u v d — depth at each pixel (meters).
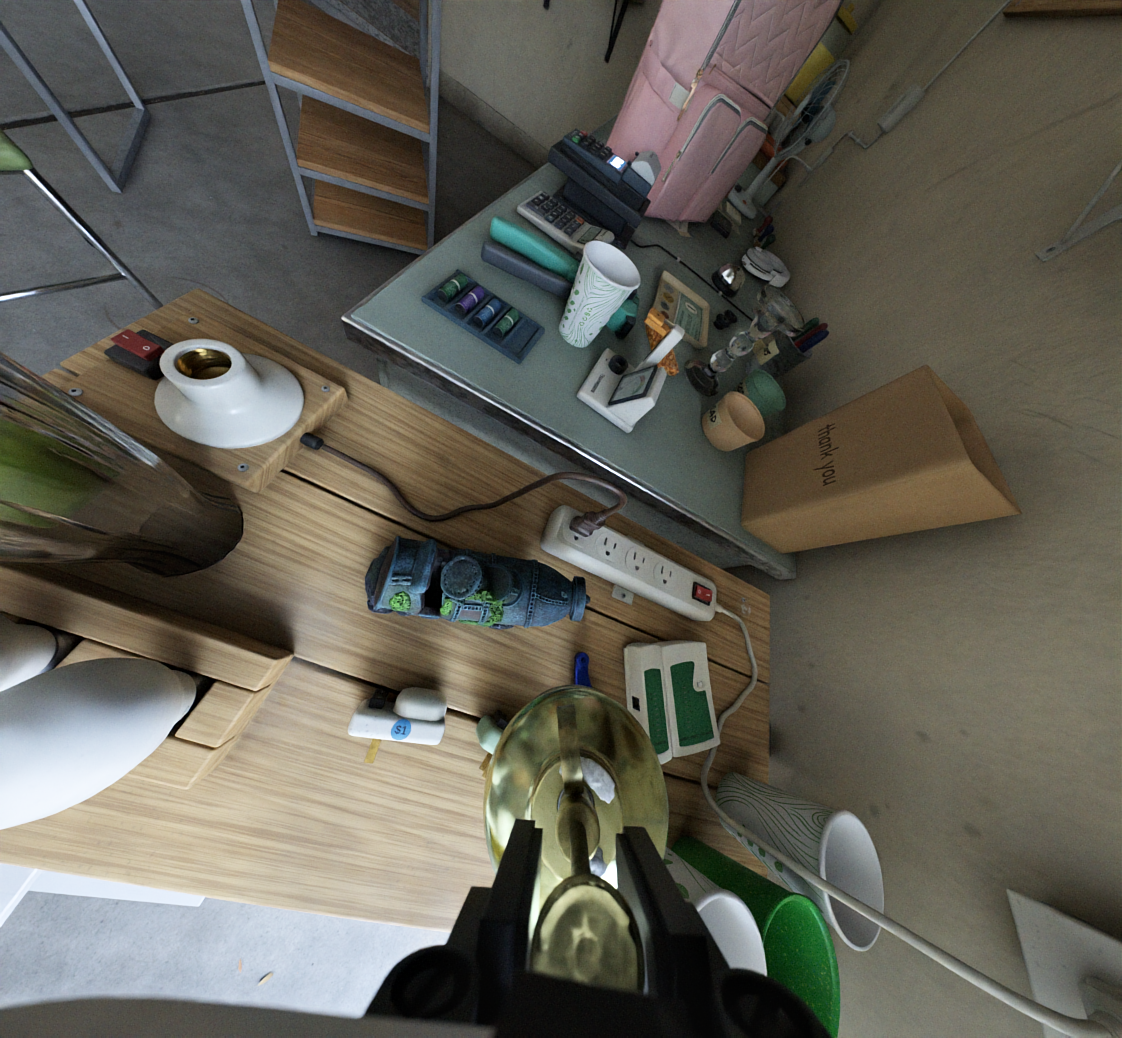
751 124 0.613
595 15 1.511
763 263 0.826
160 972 0.513
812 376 0.635
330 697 0.217
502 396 0.350
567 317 0.401
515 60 1.725
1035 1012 0.130
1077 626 0.239
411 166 1.187
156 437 0.211
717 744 0.300
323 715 0.212
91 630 0.163
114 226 0.900
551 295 0.453
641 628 0.341
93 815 0.159
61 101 0.963
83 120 0.971
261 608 0.219
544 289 0.435
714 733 0.303
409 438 0.309
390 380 0.405
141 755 0.125
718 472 0.465
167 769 0.157
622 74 1.648
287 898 0.176
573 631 0.308
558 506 0.352
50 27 1.036
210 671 0.177
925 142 0.642
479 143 1.925
